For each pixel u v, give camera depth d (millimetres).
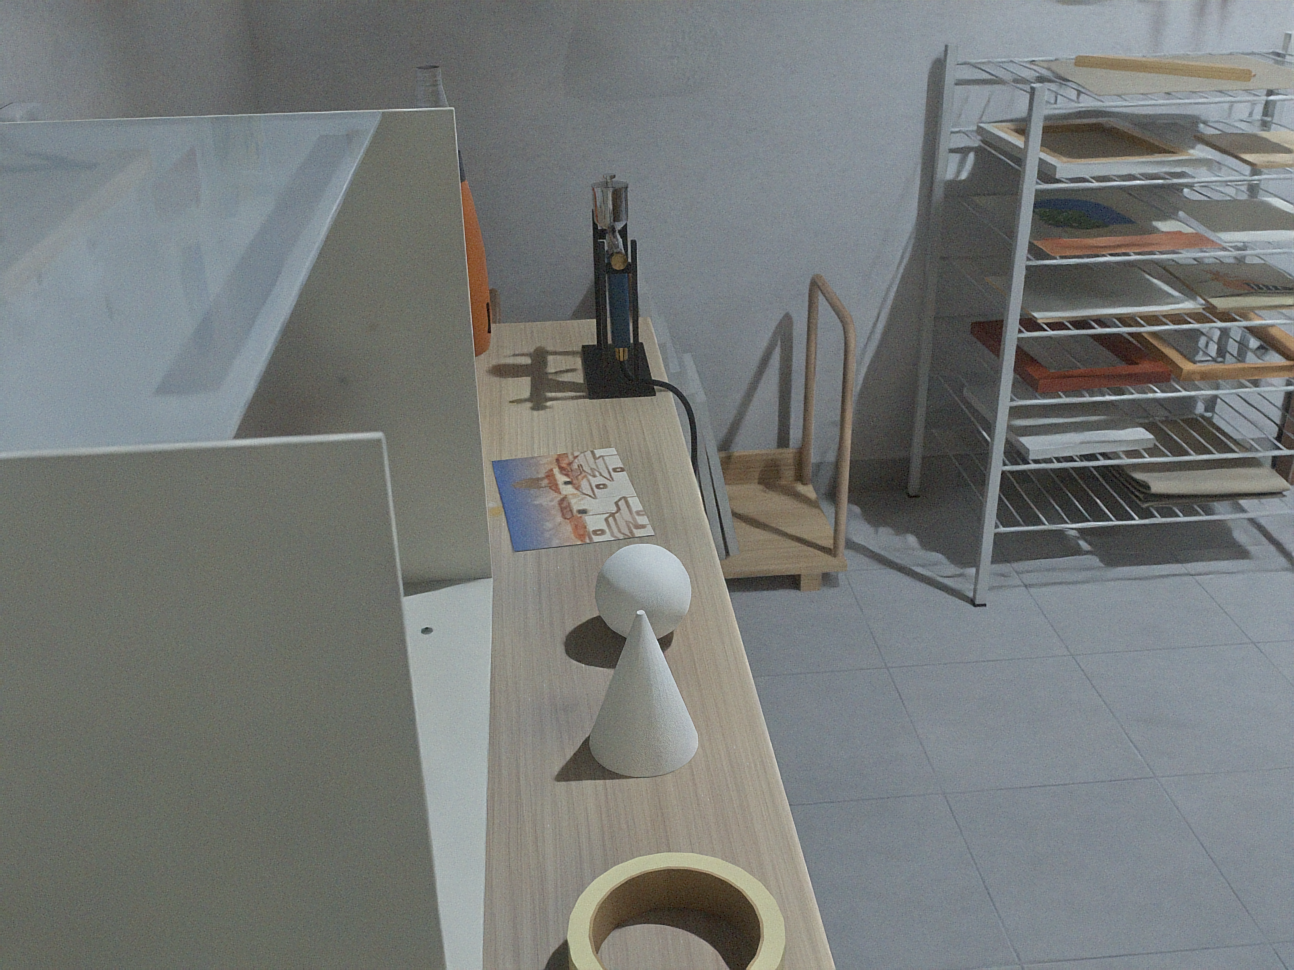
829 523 2704
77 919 389
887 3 2374
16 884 381
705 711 733
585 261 2540
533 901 605
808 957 572
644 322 1320
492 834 646
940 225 2531
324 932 400
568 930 557
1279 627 2327
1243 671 2208
